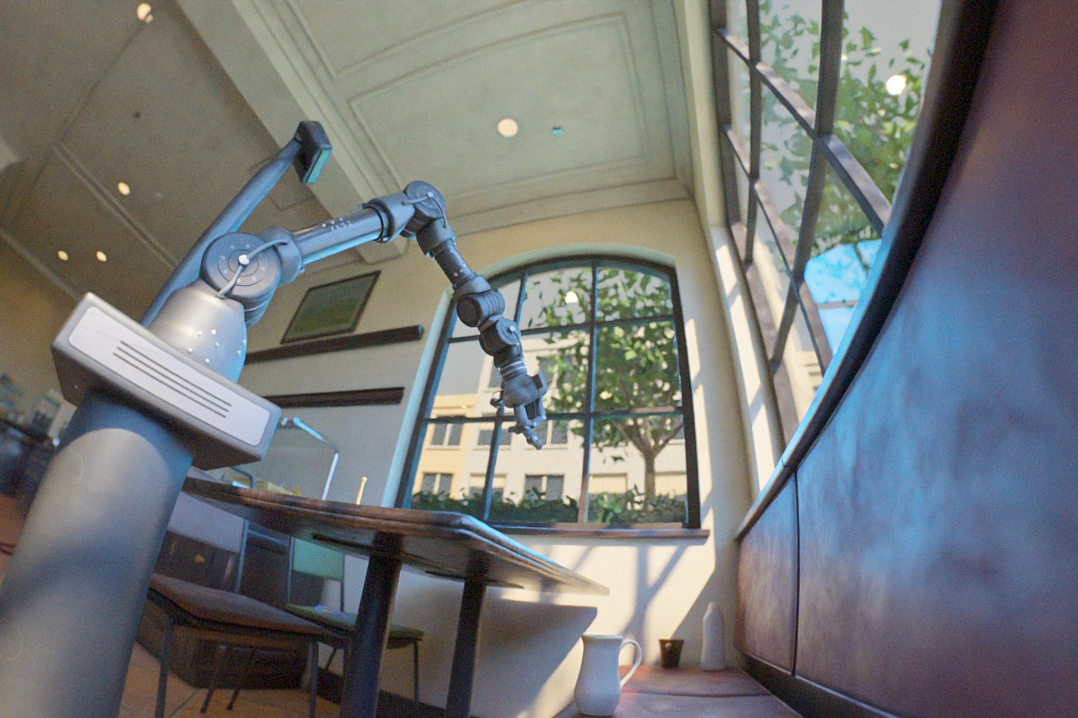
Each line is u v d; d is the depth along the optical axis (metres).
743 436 1.628
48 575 0.227
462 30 1.875
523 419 0.888
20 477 2.968
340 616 1.229
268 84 1.926
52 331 3.893
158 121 2.224
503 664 1.390
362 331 2.784
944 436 0.236
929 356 0.260
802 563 0.593
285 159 0.822
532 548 1.635
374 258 3.211
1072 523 0.104
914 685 0.204
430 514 0.482
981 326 0.189
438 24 1.844
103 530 0.287
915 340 0.283
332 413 2.424
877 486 0.358
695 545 1.452
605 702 0.543
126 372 0.328
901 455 0.311
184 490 0.653
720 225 2.066
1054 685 0.086
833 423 0.510
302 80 2.049
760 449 1.387
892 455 0.330
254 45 1.699
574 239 2.647
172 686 0.932
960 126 0.186
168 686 0.916
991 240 0.170
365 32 1.868
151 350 0.356
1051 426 0.127
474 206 2.969
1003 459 0.165
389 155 2.618
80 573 0.252
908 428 0.296
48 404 3.498
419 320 2.650
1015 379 0.158
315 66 2.031
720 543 1.426
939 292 0.240
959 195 0.199
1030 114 0.114
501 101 2.251
